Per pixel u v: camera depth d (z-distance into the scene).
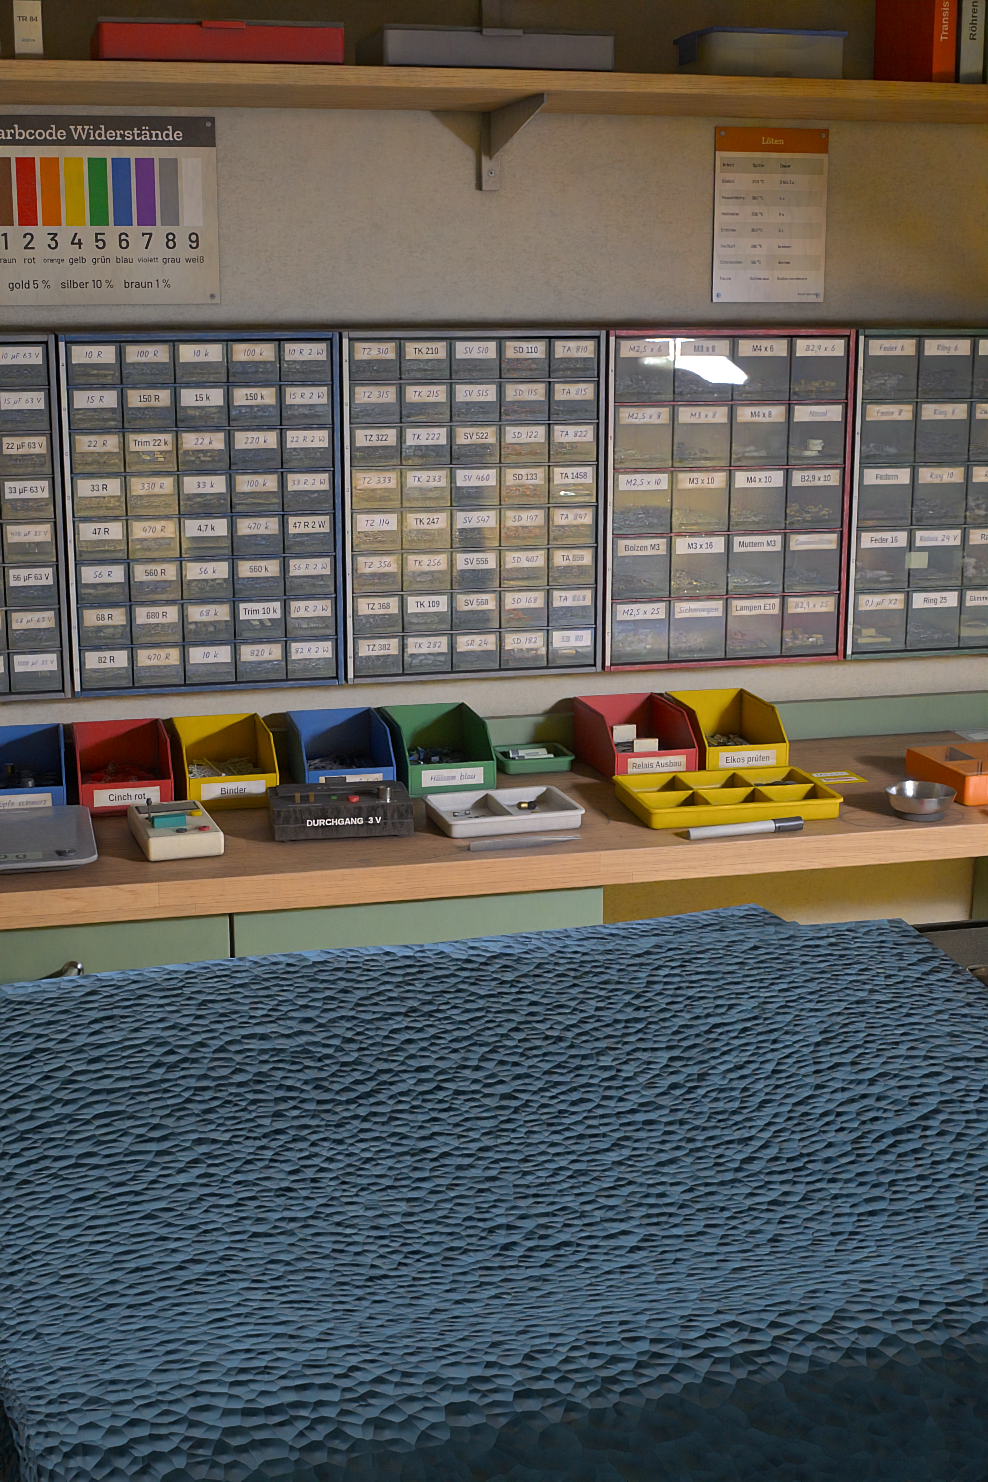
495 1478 0.167
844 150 2.406
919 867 2.654
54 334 2.217
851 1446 0.174
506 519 2.255
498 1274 0.208
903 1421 0.176
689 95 2.081
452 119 2.285
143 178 2.215
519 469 2.246
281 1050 0.260
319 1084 0.253
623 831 2.124
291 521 2.197
